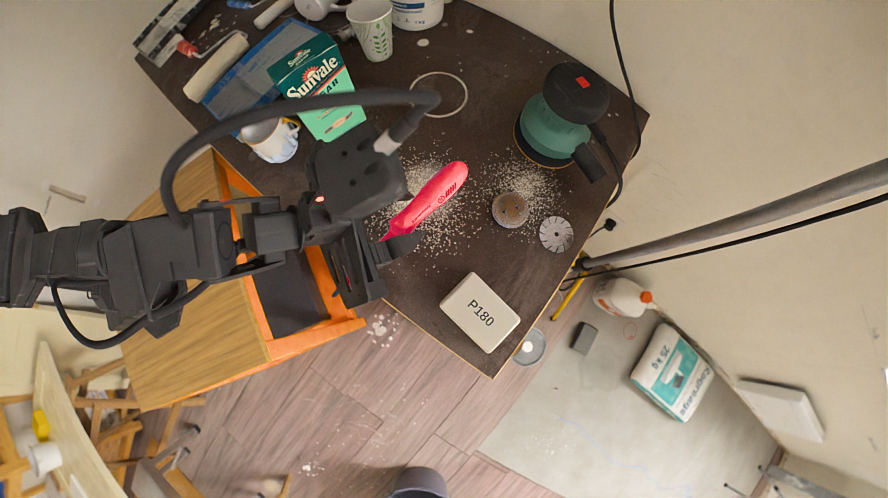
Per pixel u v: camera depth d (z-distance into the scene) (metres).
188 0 0.508
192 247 0.150
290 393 1.140
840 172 0.177
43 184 0.410
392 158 0.165
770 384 0.747
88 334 0.748
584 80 0.319
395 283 0.425
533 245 0.434
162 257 0.143
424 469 1.063
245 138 0.386
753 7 0.158
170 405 0.907
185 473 1.028
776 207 0.202
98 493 0.327
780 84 0.204
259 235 0.189
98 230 0.123
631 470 1.074
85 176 0.605
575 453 1.106
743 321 0.699
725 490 0.988
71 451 0.343
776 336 0.572
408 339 1.184
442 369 1.165
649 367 1.077
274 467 1.074
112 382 0.945
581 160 0.403
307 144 0.460
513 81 0.481
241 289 0.463
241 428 1.102
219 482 1.037
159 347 0.440
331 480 1.073
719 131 0.378
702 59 0.301
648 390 1.063
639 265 0.526
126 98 0.632
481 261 0.430
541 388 1.161
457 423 1.127
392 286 0.424
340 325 0.880
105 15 0.340
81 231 0.121
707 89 0.337
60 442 0.342
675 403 1.030
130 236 0.131
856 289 0.217
